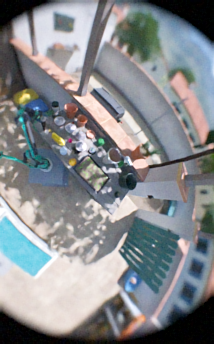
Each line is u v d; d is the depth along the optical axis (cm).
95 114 75.4
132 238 147.3
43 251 81.0
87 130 84.1
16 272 69.0
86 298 97.2
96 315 85.1
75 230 133.0
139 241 128.8
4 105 110.2
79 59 173.9
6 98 108.6
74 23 71.4
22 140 122.8
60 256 110.1
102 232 151.5
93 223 148.7
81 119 78.1
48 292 77.3
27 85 126.6
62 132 73.1
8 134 111.6
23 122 30.6
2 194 94.2
